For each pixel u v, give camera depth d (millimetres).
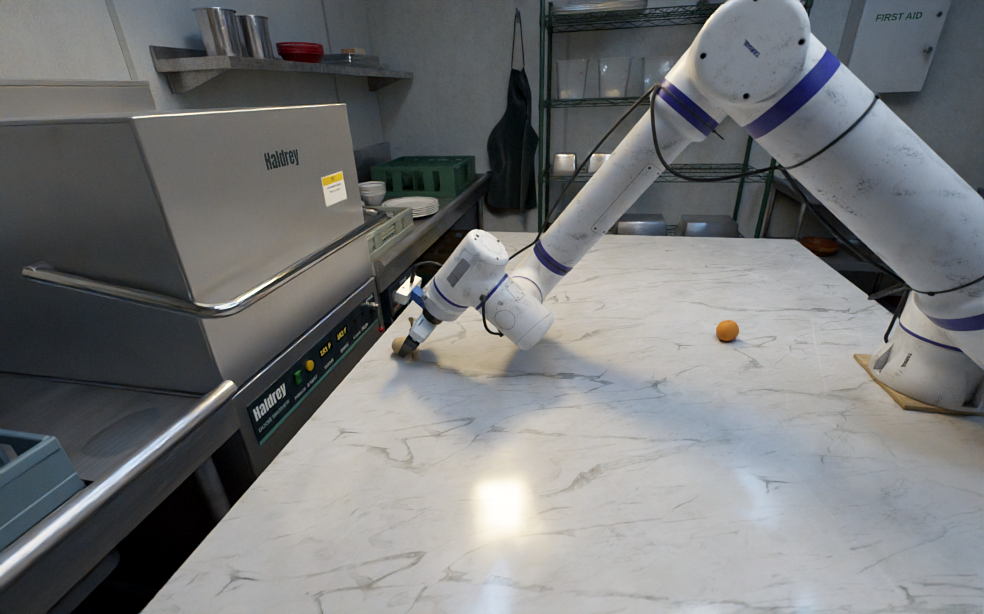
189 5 1564
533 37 2640
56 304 877
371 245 1592
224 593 571
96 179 733
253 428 957
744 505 664
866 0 2161
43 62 1160
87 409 877
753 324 1160
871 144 593
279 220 1007
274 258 998
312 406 1167
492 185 2978
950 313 651
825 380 933
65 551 602
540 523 648
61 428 827
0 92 1001
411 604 551
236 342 902
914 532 615
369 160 2789
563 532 633
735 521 640
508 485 712
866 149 595
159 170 720
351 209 1311
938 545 597
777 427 811
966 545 596
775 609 531
